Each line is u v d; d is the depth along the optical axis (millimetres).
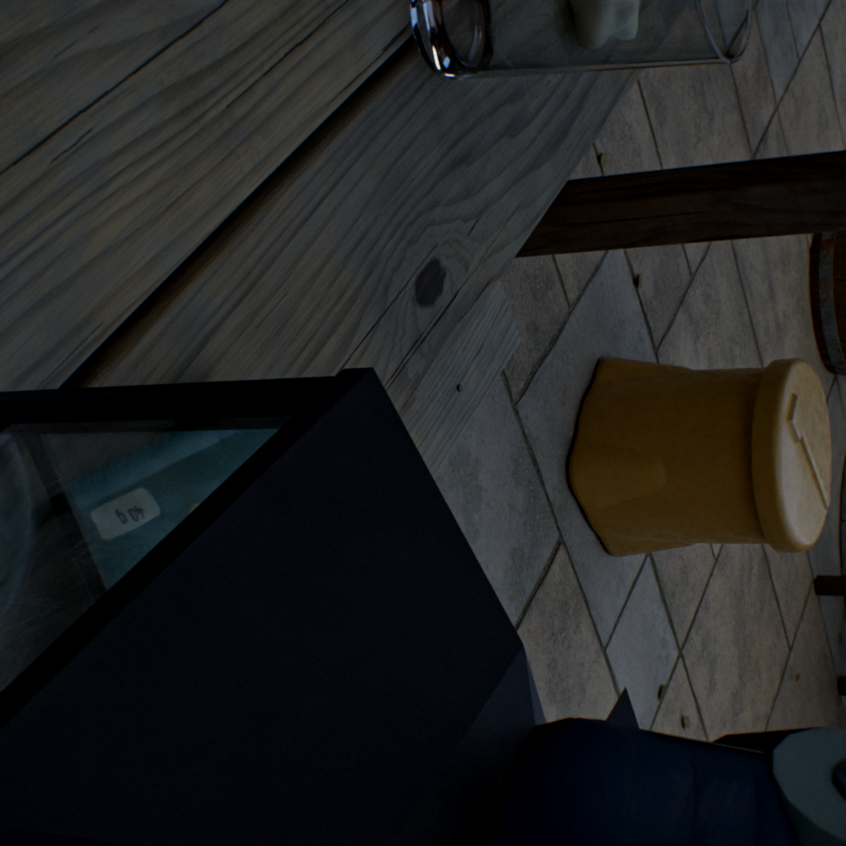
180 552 235
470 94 772
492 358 1429
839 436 4326
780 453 2432
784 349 3836
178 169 561
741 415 2490
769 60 3804
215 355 579
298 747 218
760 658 3605
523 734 244
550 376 2569
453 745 231
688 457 2520
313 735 221
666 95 3110
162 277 553
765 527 2487
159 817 201
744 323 3544
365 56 682
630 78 971
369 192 682
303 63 637
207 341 575
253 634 229
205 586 232
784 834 74
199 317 571
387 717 229
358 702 229
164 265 553
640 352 2941
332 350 652
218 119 584
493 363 1430
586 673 2674
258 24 608
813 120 4174
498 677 245
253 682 223
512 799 78
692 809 75
